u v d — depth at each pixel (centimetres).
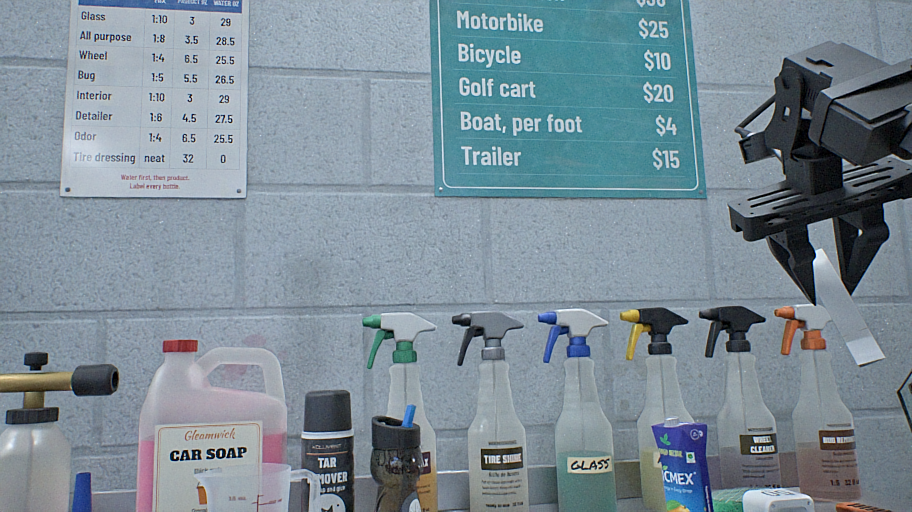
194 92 108.9
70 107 105.4
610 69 121.3
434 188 112.7
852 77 49.4
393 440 82.0
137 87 107.6
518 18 120.0
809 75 51.8
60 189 103.3
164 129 107.2
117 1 109.2
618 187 118.0
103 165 104.9
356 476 102.5
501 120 116.5
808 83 52.2
